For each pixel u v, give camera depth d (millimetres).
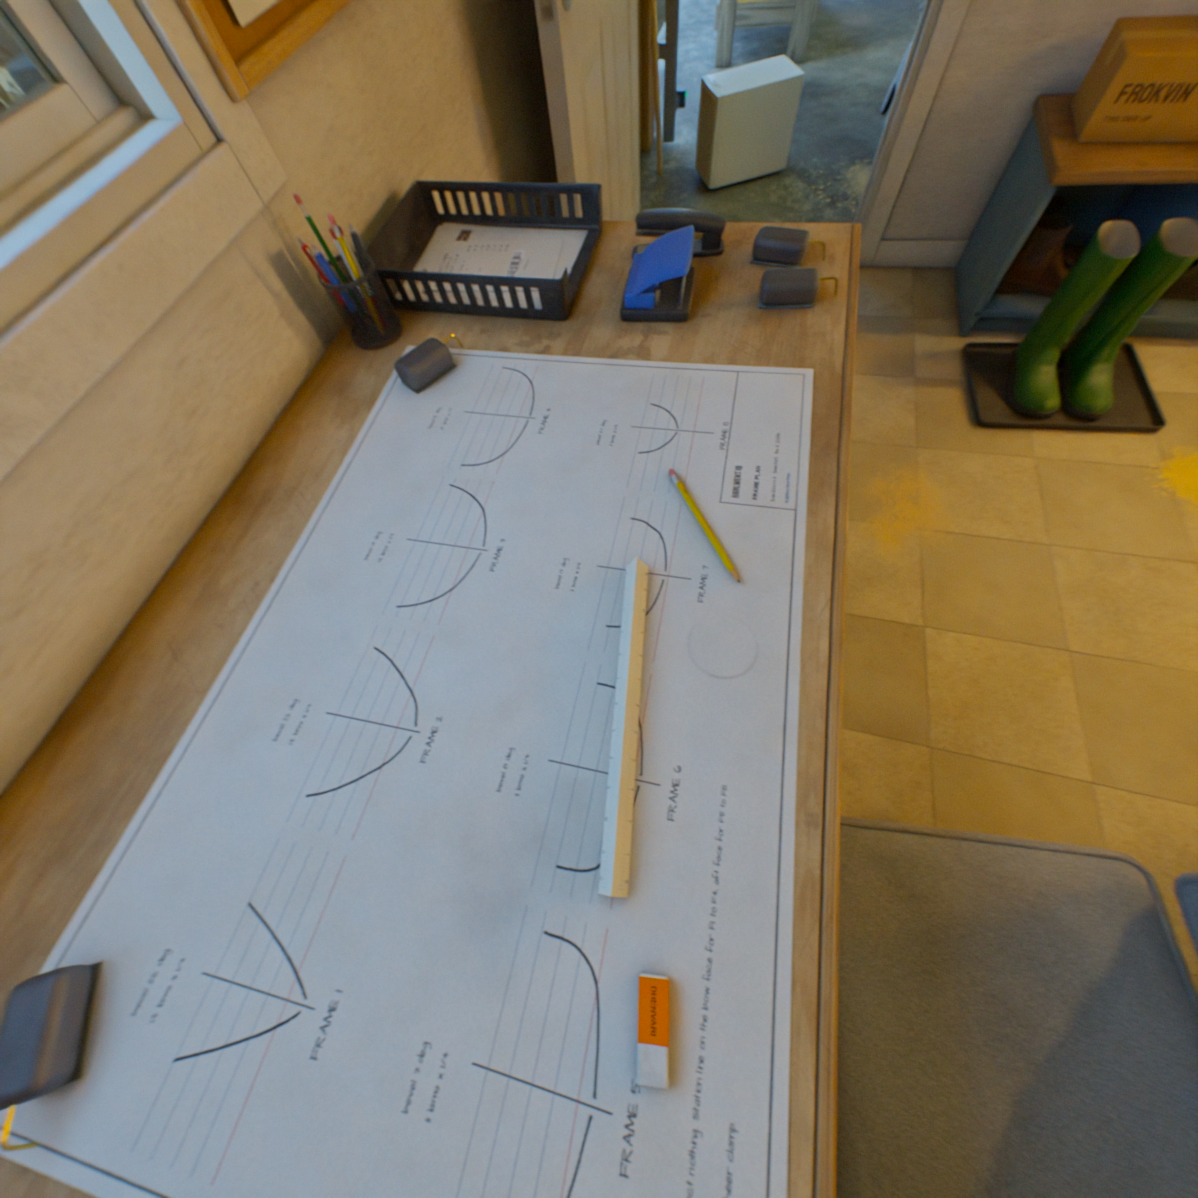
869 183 1794
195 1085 400
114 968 442
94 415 544
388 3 839
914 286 1876
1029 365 1540
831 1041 370
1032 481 1445
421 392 744
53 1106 404
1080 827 1058
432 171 1006
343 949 429
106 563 577
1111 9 1349
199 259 607
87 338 519
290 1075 395
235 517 668
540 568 581
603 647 527
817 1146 348
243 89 614
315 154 749
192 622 598
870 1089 570
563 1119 366
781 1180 341
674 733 479
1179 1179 523
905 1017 601
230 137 621
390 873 451
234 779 506
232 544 647
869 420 1611
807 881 415
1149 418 1495
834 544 558
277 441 727
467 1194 355
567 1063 380
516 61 1249
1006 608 1284
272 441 728
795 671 494
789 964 391
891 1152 547
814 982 386
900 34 2805
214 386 658
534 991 401
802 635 511
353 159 816
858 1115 562
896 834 691
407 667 541
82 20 526
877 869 669
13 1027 399
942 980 615
